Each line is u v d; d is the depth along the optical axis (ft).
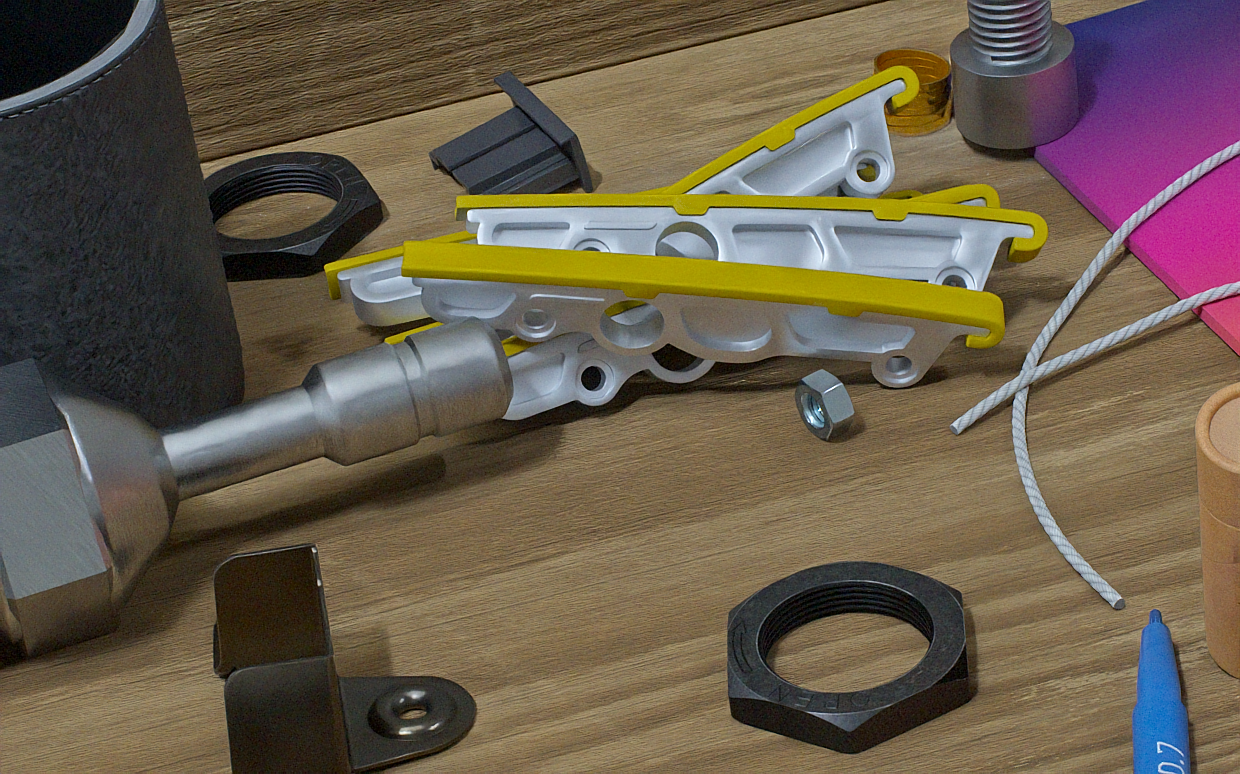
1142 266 2.584
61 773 2.250
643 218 2.482
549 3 2.899
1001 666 2.217
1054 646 2.227
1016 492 2.370
